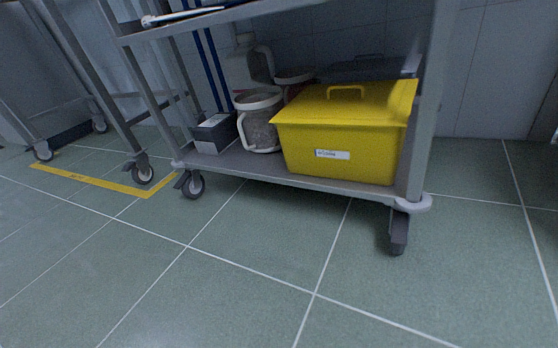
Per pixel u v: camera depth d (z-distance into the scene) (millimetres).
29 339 589
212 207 853
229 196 884
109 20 601
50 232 931
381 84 600
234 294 574
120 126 943
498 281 483
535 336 405
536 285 464
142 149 1034
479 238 563
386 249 588
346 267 572
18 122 1543
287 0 382
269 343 477
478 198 653
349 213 703
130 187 1083
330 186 575
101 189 1124
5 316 658
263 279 590
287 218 737
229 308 550
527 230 555
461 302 467
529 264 496
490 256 525
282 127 563
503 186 668
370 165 518
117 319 584
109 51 1478
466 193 675
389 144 469
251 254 657
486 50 718
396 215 528
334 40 885
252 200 839
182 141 1387
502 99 769
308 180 610
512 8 647
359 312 489
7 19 1445
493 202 635
